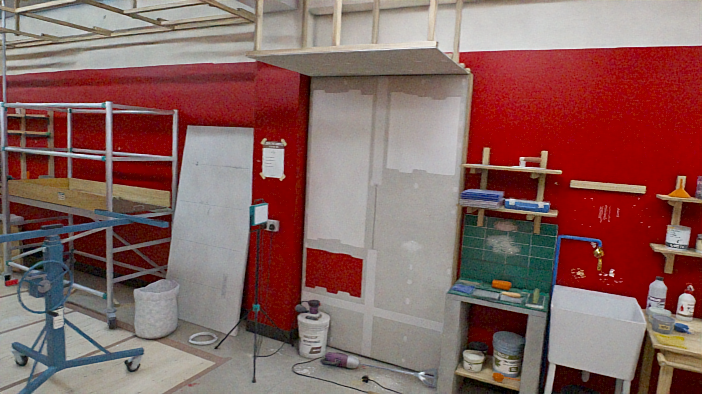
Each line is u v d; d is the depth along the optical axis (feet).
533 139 9.622
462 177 10.173
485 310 10.378
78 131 16.804
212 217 13.278
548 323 9.703
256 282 11.102
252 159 12.374
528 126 9.647
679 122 8.401
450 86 10.171
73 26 13.226
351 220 11.590
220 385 9.989
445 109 10.263
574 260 9.437
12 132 18.338
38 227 18.595
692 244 8.455
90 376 9.958
